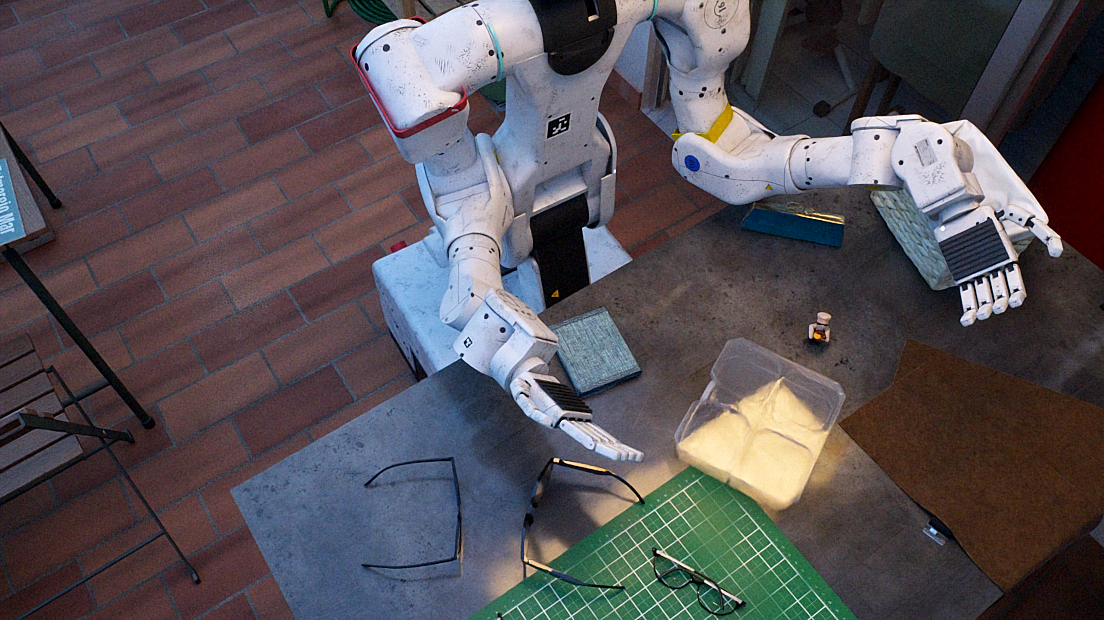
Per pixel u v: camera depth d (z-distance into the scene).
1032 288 1.408
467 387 1.300
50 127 2.690
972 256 1.125
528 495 1.204
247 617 1.865
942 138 1.117
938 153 1.119
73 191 2.543
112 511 1.997
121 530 1.971
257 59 2.872
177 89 2.789
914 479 1.219
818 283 1.411
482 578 1.140
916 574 1.146
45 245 2.430
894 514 1.192
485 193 1.339
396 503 1.197
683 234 1.467
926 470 1.227
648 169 2.605
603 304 1.386
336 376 2.199
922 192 1.132
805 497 1.205
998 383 1.306
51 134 2.673
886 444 1.249
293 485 1.211
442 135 1.154
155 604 1.880
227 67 2.849
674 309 1.381
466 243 1.268
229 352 2.237
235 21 2.981
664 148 2.655
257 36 2.938
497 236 1.301
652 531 1.174
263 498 1.200
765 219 1.437
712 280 1.414
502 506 1.195
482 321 1.123
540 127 1.265
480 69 1.091
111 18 2.986
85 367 2.210
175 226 2.471
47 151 2.632
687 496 1.202
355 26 2.970
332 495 1.203
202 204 2.518
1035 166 2.621
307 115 2.726
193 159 2.617
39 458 1.584
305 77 2.825
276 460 2.070
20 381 1.680
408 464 1.229
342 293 2.344
